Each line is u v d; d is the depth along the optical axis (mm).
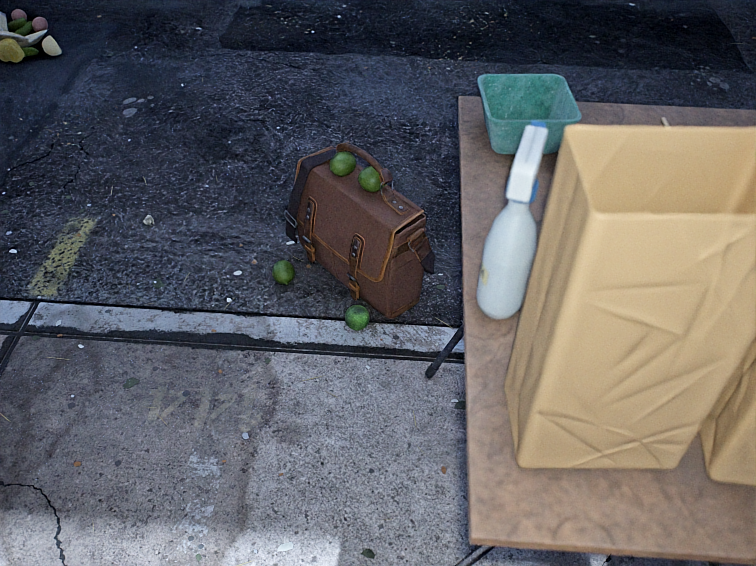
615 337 584
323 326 1854
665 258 521
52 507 1486
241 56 2877
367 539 1447
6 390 1696
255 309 1892
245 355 1780
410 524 1471
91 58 2847
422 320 1873
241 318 1869
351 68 2820
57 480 1531
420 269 1814
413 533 1457
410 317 1880
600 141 579
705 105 2660
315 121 2544
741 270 529
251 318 1870
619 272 531
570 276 545
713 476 721
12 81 2711
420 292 1884
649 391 638
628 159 591
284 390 1707
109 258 2024
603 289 544
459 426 1642
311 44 2959
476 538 681
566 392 639
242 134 2479
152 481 1532
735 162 594
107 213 2165
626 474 730
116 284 1951
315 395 1698
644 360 606
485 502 706
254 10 3180
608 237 505
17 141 2429
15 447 1586
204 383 1719
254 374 1740
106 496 1506
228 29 3045
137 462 1564
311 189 1846
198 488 1521
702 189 613
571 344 589
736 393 685
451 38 3015
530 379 680
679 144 581
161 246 2063
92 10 3156
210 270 1995
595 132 572
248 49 2920
